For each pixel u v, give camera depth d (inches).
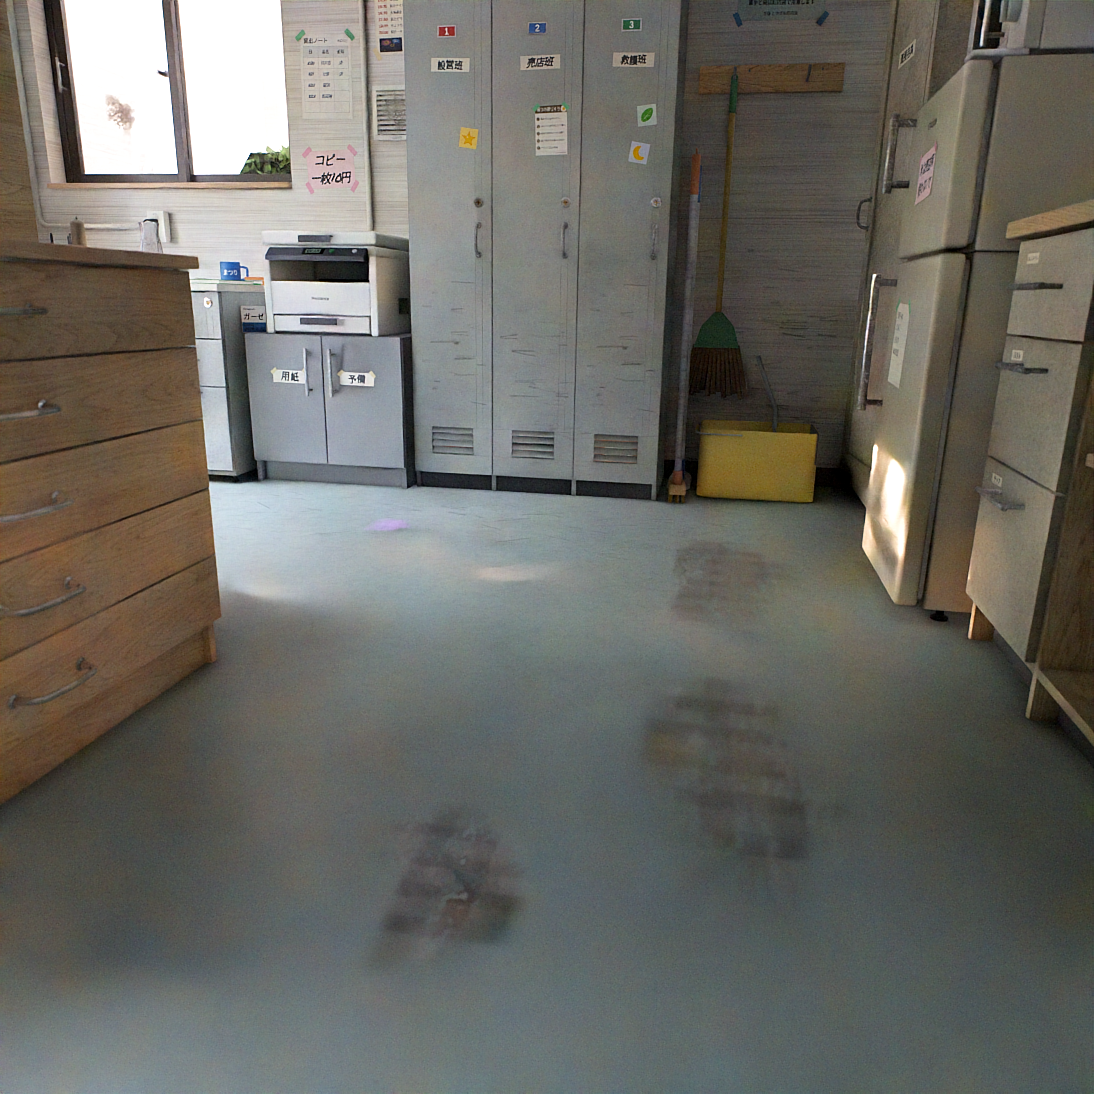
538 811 47.44
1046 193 65.86
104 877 41.41
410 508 114.66
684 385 119.31
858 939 38.34
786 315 128.10
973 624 72.76
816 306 127.00
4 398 43.80
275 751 53.12
